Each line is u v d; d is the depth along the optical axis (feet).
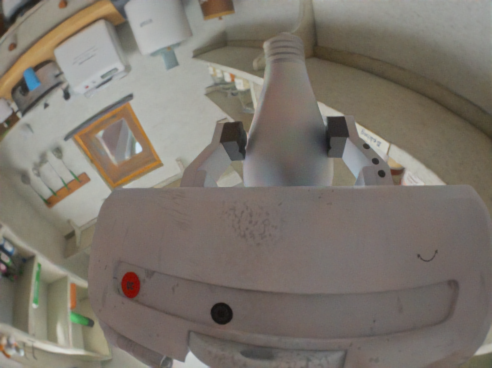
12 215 2.700
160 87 3.755
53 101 2.709
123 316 0.212
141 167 4.886
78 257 4.851
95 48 1.785
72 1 1.048
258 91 1.877
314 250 0.200
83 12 1.198
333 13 1.310
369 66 1.304
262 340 0.170
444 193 0.176
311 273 0.190
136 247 0.258
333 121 0.305
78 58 1.735
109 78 2.375
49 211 3.941
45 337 2.024
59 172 3.612
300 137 0.332
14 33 0.769
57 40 1.321
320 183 0.348
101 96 3.252
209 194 0.267
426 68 0.871
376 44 1.153
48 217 4.005
